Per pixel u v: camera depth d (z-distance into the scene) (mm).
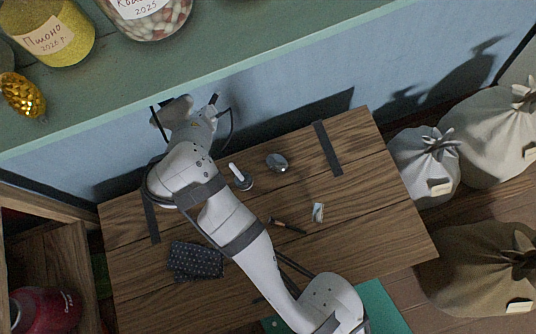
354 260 1117
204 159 548
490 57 1456
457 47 1300
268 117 1317
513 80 1521
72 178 1268
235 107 1188
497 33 1303
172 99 693
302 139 1254
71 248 1311
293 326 578
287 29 554
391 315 1538
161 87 559
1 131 579
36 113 552
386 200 1154
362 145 1216
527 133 1252
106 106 564
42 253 1322
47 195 1320
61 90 585
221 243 565
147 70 572
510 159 1292
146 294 1185
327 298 578
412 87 1473
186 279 1175
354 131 1234
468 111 1352
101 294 1515
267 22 563
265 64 1036
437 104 1723
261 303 1122
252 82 1094
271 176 1233
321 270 1123
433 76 1445
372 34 1071
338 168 1203
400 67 1297
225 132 1316
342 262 1121
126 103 560
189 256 1167
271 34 556
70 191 1347
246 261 562
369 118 1239
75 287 1268
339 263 1121
